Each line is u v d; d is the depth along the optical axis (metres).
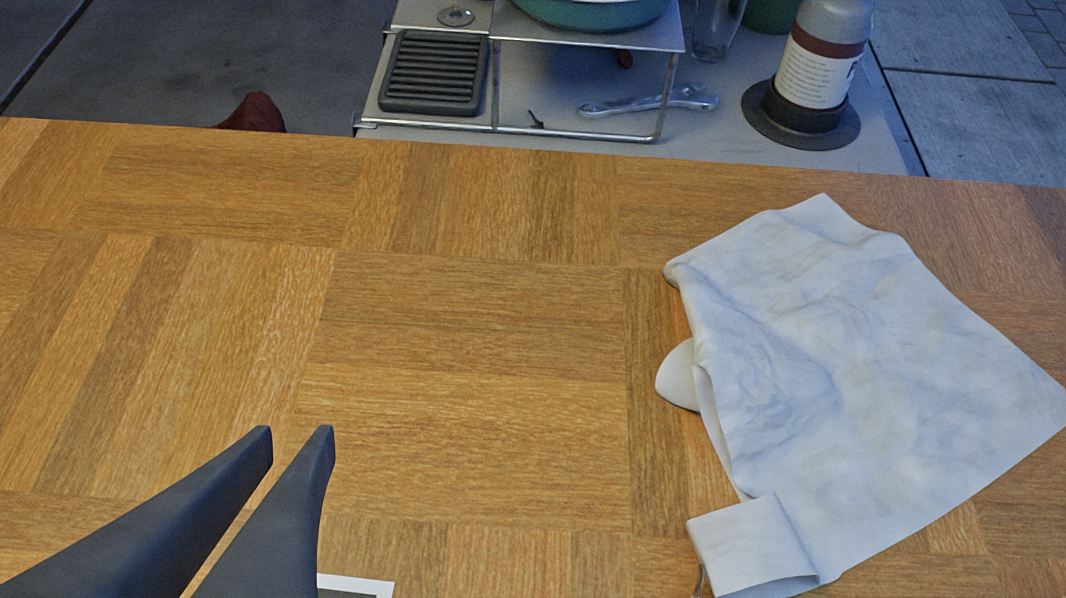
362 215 0.855
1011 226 0.891
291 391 0.705
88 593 0.106
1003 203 0.917
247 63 2.423
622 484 0.659
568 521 0.636
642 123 1.090
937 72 2.577
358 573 0.600
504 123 1.077
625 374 0.733
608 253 0.834
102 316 0.750
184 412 0.685
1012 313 0.804
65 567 0.112
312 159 0.912
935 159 2.264
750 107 1.119
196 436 0.671
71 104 2.257
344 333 0.750
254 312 0.762
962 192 0.927
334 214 0.855
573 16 0.936
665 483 0.662
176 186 0.873
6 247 0.803
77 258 0.797
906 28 2.744
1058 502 0.664
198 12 2.606
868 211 0.896
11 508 0.620
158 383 0.704
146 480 0.642
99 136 0.924
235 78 2.369
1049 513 0.657
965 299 0.814
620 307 0.786
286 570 0.112
